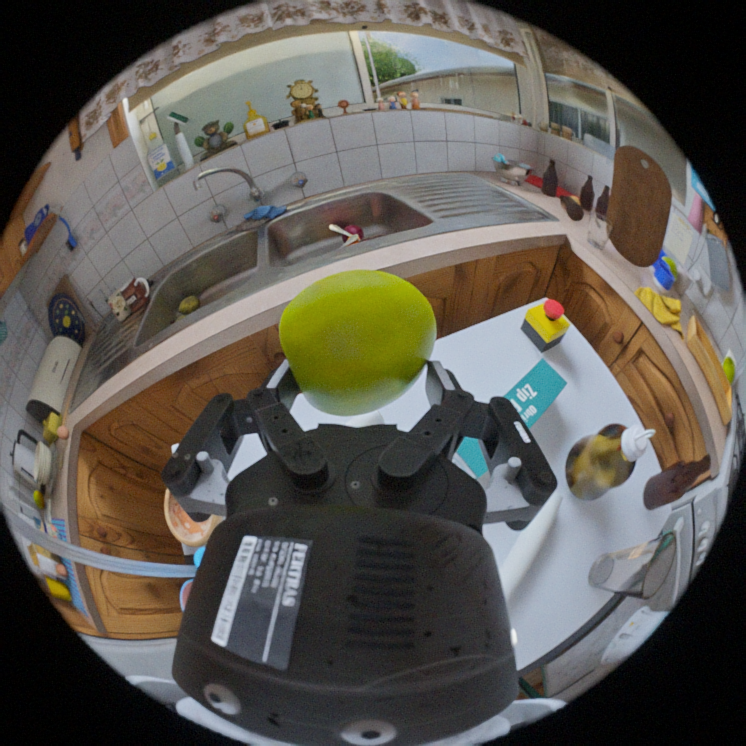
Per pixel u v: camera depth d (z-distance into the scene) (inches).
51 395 15.64
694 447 6.42
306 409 16.25
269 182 27.06
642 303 12.42
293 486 2.73
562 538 9.03
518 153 29.64
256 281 19.38
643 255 13.07
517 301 27.00
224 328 16.64
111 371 17.80
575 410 12.96
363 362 4.85
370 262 17.99
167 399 20.21
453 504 2.52
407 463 2.70
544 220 20.24
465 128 25.47
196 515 2.82
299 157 25.49
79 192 9.79
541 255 21.74
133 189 17.14
